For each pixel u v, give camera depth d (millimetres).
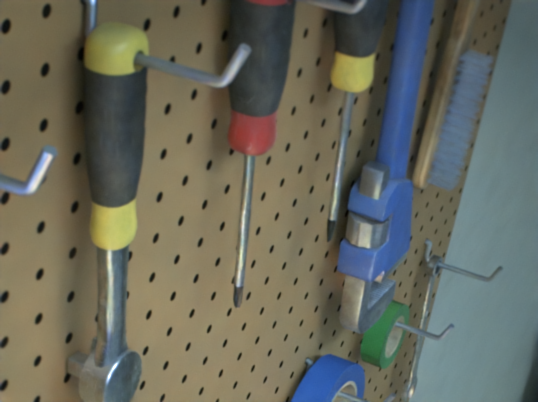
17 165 515
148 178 623
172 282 698
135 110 524
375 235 887
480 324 1728
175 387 763
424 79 972
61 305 595
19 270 548
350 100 763
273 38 612
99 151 528
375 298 963
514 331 2026
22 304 562
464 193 1338
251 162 665
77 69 527
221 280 762
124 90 514
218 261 746
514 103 1382
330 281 960
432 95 1008
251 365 873
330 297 976
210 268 739
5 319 554
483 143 1326
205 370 797
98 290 580
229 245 751
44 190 541
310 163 820
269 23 606
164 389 749
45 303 580
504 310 1860
